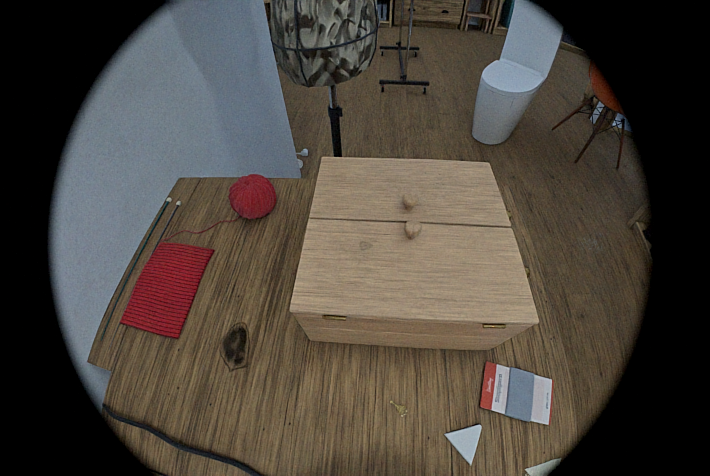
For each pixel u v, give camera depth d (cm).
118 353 36.0
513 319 24.6
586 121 203.4
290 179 56.0
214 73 67.9
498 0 295.7
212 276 43.3
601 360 97.7
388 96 222.3
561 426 28.9
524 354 34.7
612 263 124.2
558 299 115.2
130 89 41.7
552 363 33.7
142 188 48.1
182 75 55.4
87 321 36.3
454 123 196.8
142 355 35.9
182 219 50.8
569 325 108.0
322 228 31.6
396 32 327.6
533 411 30.1
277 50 53.0
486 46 300.3
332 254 29.5
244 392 33.3
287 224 49.1
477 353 35.2
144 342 37.0
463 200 33.5
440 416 31.1
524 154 175.0
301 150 182.3
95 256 38.3
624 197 151.4
